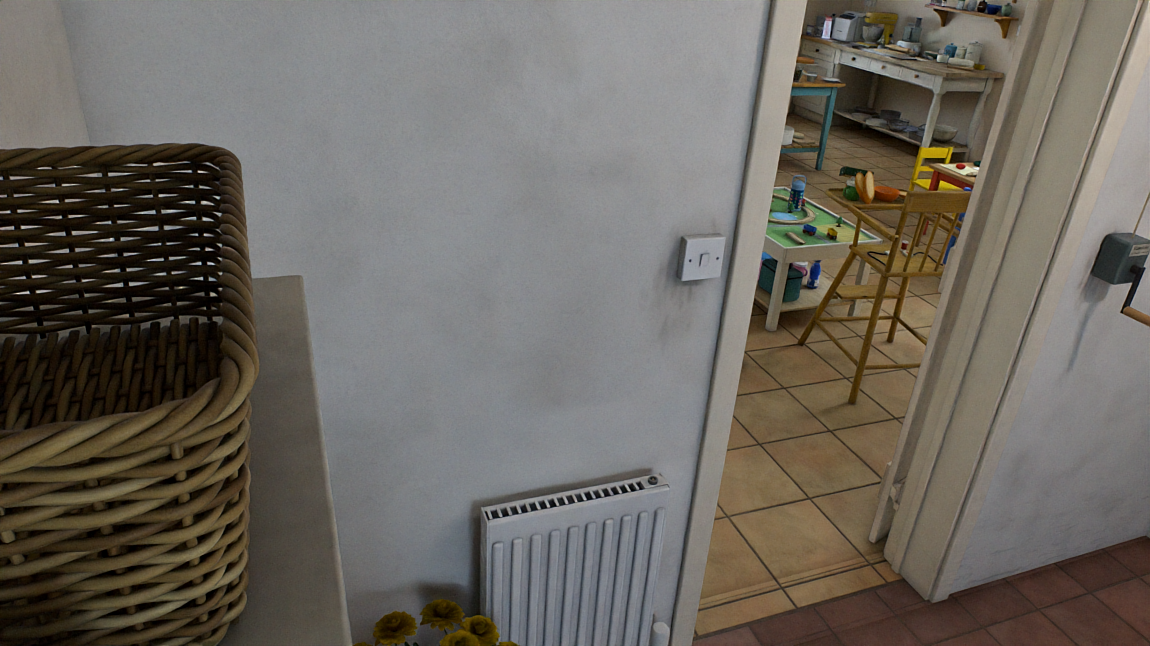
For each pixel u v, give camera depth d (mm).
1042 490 2411
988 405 2145
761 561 2558
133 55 1056
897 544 2543
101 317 456
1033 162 1934
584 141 1349
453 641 1447
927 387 2404
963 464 2249
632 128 1371
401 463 1508
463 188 1308
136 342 447
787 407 3406
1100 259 1985
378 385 1415
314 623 289
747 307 1625
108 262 448
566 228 1411
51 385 405
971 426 2208
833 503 2845
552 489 1679
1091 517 2603
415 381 1439
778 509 2794
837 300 4178
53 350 429
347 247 1281
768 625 2319
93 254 444
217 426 233
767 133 1454
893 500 2537
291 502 346
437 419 1493
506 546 1581
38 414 379
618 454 1703
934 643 2304
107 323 460
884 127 7851
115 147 433
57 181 427
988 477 2237
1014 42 6931
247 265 311
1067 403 2247
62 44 994
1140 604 2499
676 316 1591
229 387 230
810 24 8740
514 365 1502
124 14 1032
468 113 1255
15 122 783
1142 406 2405
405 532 1587
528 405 1556
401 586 1647
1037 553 2578
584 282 1476
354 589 1605
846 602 2421
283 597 299
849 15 8302
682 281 1557
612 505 1638
